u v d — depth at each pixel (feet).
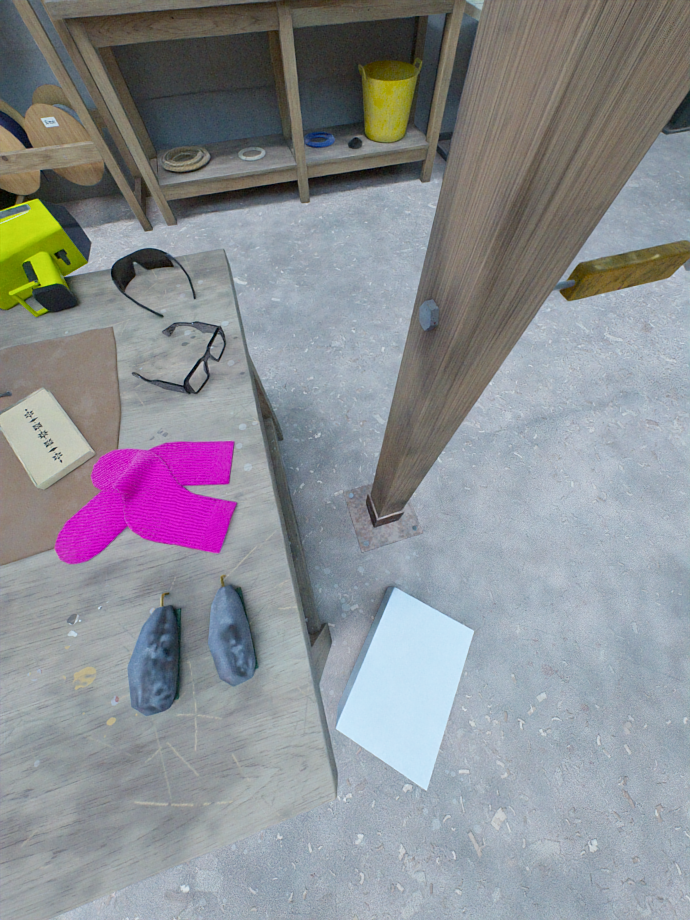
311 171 6.919
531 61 0.526
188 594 1.296
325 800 1.023
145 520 1.418
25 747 1.085
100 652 1.207
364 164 7.095
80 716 1.121
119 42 4.773
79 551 1.355
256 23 4.986
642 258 1.117
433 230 0.941
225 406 1.708
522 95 0.557
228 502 1.454
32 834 0.992
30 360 1.855
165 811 1.013
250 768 1.058
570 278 1.156
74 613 1.267
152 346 1.904
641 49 0.483
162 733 1.099
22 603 1.284
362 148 7.014
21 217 1.975
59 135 5.567
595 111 0.540
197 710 1.127
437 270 0.978
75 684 1.163
